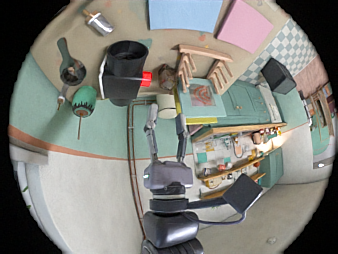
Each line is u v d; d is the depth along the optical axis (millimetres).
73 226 123
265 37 102
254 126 1112
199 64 241
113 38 130
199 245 66
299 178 862
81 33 80
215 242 742
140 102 1598
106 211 421
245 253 304
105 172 581
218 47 181
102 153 588
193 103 248
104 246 200
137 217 1073
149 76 212
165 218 75
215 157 1552
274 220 552
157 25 120
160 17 104
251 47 150
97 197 390
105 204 446
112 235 337
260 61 976
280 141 1648
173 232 66
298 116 1065
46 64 76
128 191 1032
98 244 175
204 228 1169
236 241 602
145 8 84
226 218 1274
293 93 1098
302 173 810
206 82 277
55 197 119
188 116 237
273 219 588
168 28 130
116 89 187
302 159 902
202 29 131
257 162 1496
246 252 312
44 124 138
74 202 204
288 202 658
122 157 1063
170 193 96
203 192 1375
